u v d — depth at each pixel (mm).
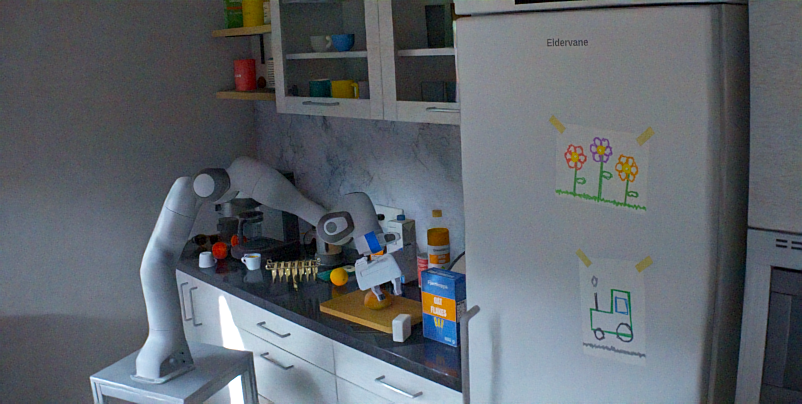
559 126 1476
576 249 1483
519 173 1569
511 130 1570
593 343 1476
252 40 3567
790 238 1231
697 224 1276
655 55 1298
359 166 3058
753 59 1246
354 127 3049
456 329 2088
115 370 2308
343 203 2212
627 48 1339
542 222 1539
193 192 2204
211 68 3446
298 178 3397
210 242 3280
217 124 3489
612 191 1403
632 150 1359
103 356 3157
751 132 1267
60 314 3016
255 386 2470
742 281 1393
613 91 1374
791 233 1237
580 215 1466
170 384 2209
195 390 2168
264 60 3503
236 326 2842
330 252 2919
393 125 2872
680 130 1280
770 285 1273
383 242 2183
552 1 1452
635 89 1338
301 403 2564
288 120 3397
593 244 1451
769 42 1219
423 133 2756
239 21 3378
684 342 1319
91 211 3095
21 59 2842
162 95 3289
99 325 3141
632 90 1343
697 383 1307
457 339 2094
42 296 2958
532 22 1492
